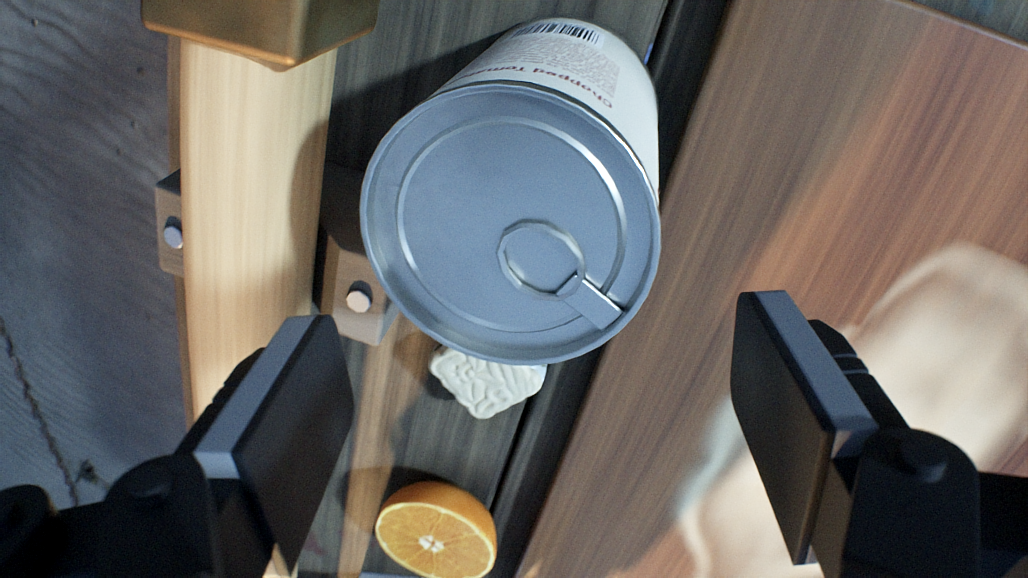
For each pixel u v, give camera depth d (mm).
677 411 291
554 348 172
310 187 204
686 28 221
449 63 244
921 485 56
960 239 223
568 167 145
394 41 244
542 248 157
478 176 151
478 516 338
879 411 74
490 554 344
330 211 242
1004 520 56
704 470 305
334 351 105
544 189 149
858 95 206
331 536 423
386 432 357
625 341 277
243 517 74
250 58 162
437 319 175
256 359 99
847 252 236
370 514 400
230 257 197
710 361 274
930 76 197
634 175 143
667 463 309
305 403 92
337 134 269
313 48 161
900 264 234
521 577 380
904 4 188
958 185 213
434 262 166
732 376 106
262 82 166
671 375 282
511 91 135
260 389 84
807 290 248
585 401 301
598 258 156
